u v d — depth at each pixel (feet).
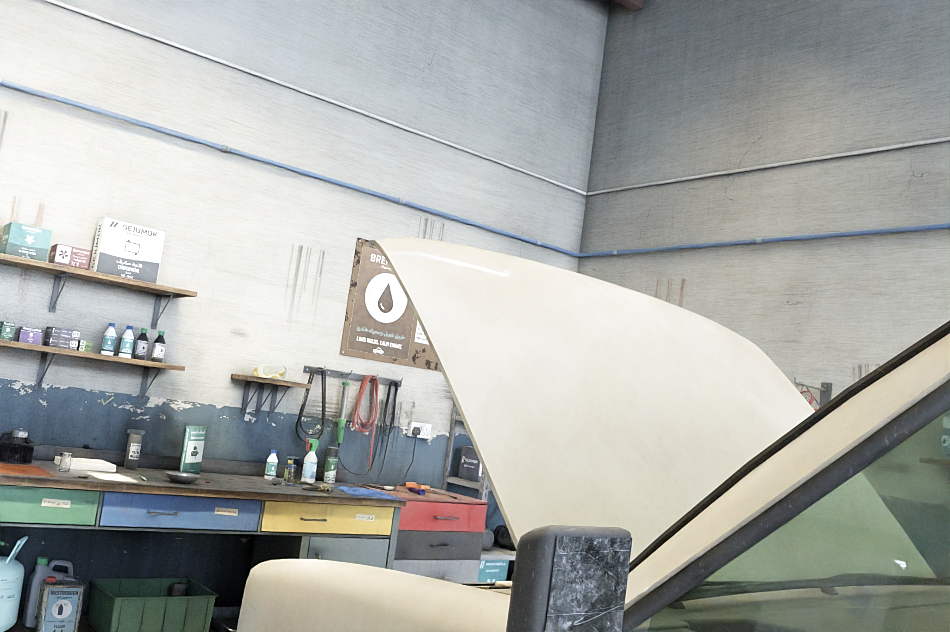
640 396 6.528
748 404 7.567
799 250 15.651
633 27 19.955
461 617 4.354
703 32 18.279
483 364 5.733
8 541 12.810
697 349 7.891
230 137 14.957
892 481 13.640
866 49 15.238
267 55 15.369
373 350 16.703
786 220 15.965
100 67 13.618
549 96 19.538
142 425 14.046
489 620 4.215
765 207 16.369
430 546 15.530
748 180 16.773
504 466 5.084
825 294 15.105
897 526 7.608
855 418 3.229
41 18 13.071
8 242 12.222
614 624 3.352
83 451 13.432
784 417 7.846
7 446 12.244
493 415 5.380
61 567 13.270
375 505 14.330
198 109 14.606
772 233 16.155
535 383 5.884
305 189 15.840
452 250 6.881
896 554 7.148
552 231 19.594
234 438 15.013
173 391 14.360
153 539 14.149
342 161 16.308
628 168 19.338
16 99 12.869
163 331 13.870
